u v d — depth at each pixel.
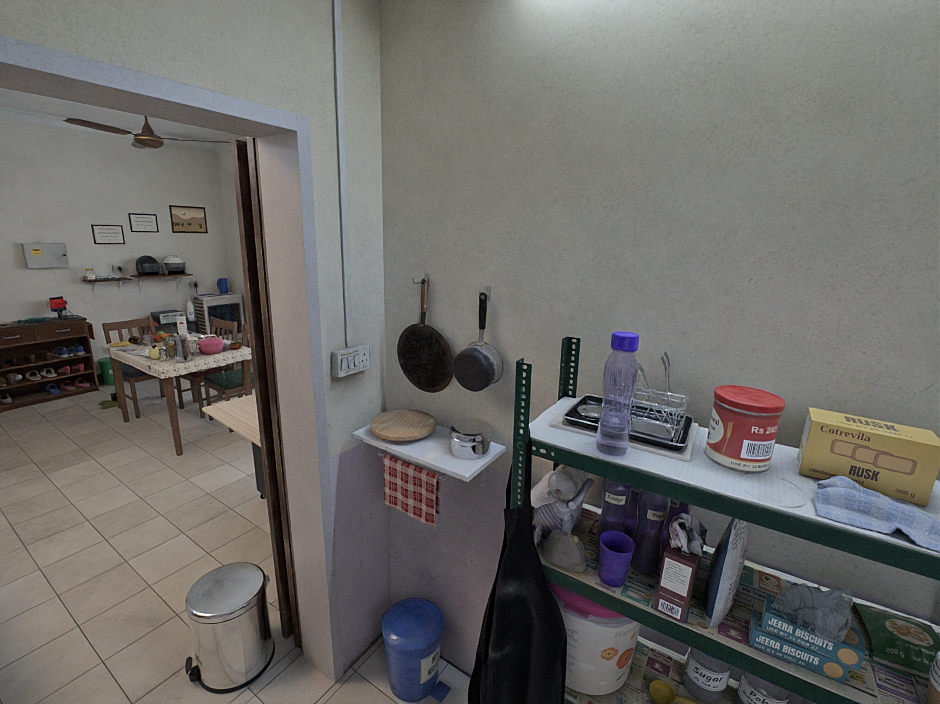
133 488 3.010
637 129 1.045
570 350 1.173
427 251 1.469
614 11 1.020
